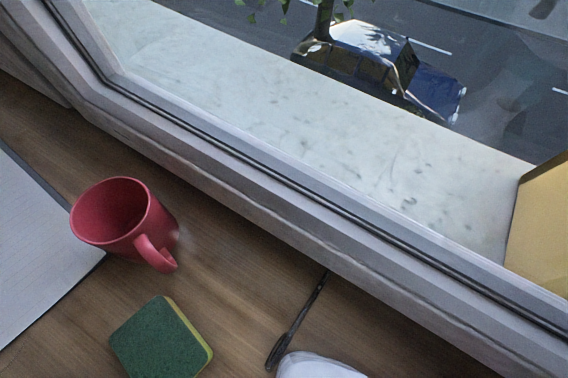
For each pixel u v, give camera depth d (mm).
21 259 326
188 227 360
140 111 298
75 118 444
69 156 406
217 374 281
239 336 299
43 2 237
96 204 292
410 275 224
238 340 297
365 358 295
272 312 313
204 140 281
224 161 270
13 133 423
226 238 355
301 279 333
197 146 278
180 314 293
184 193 384
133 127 297
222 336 299
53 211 358
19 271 320
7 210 356
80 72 292
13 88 470
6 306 301
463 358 299
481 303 214
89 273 322
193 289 321
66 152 410
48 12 246
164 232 308
